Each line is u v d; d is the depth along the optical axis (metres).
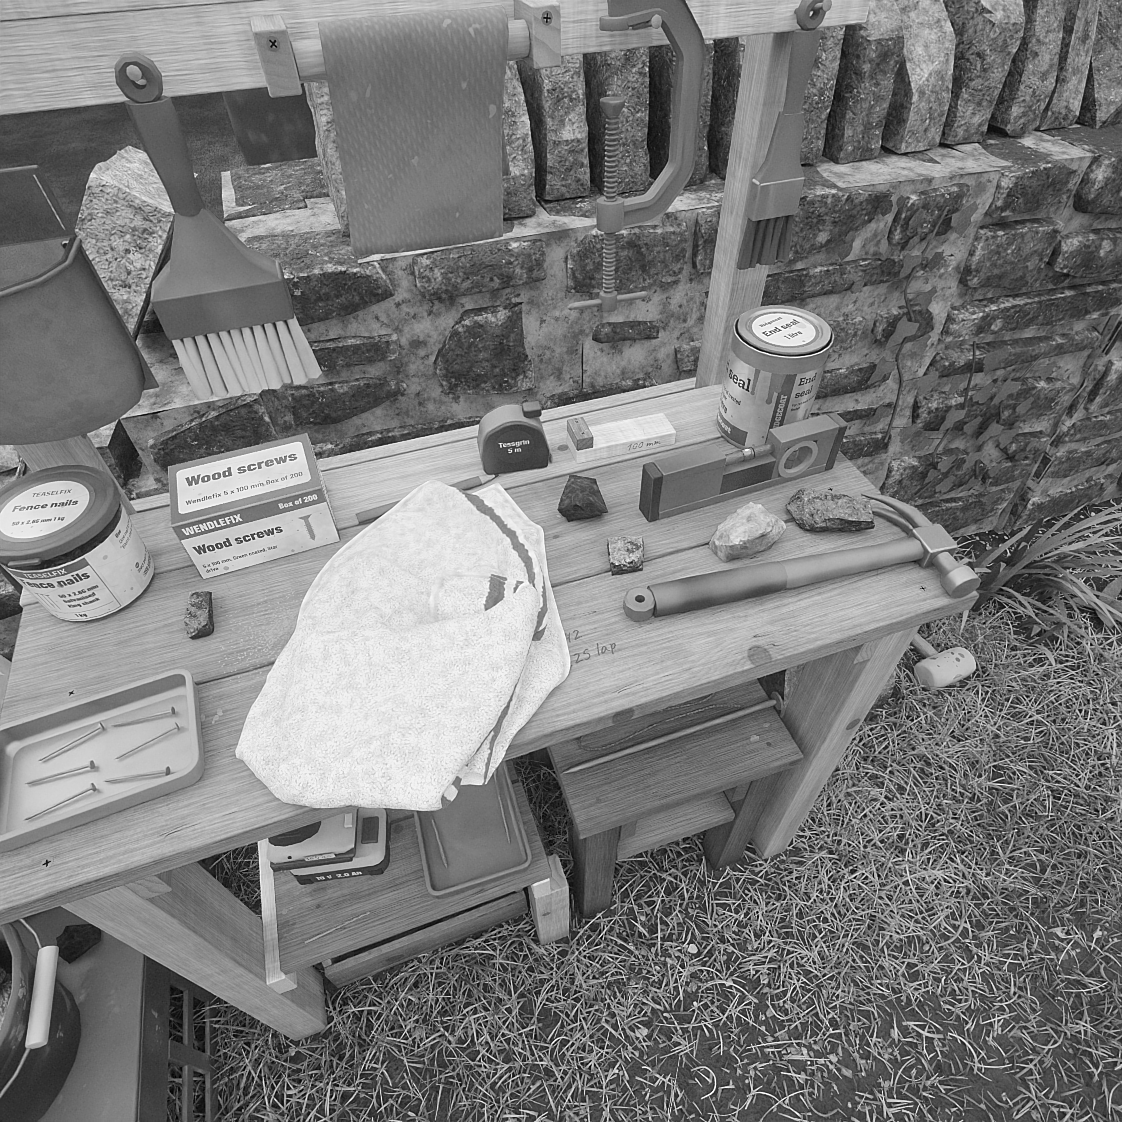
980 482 1.532
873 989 1.021
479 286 0.897
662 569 0.684
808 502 0.710
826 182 0.992
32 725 0.560
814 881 1.124
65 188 3.265
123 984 0.839
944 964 1.042
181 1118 0.931
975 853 1.145
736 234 0.761
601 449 0.789
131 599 0.658
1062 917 1.093
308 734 0.523
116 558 0.626
